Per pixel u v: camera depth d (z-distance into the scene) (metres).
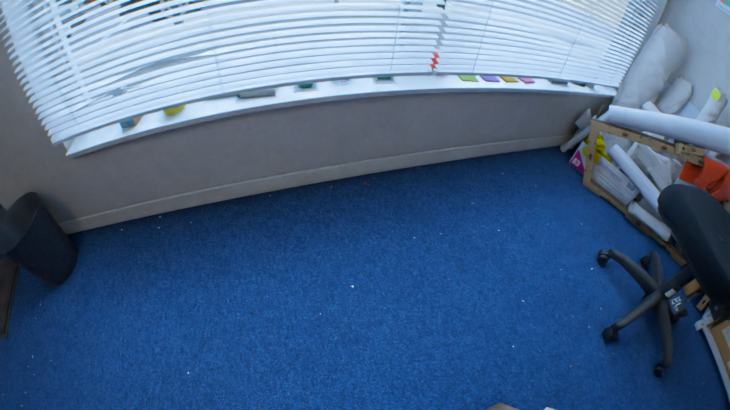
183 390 0.612
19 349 0.465
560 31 0.845
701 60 0.784
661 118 0.865
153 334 0.694
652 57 0.975
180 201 0.975
